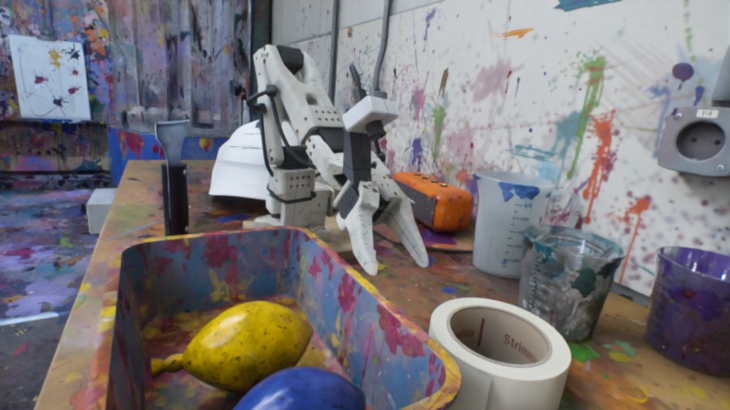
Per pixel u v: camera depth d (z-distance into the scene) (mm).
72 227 2635
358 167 336
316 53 1363
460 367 247
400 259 517
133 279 311
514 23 598
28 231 2506
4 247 2255
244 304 262
